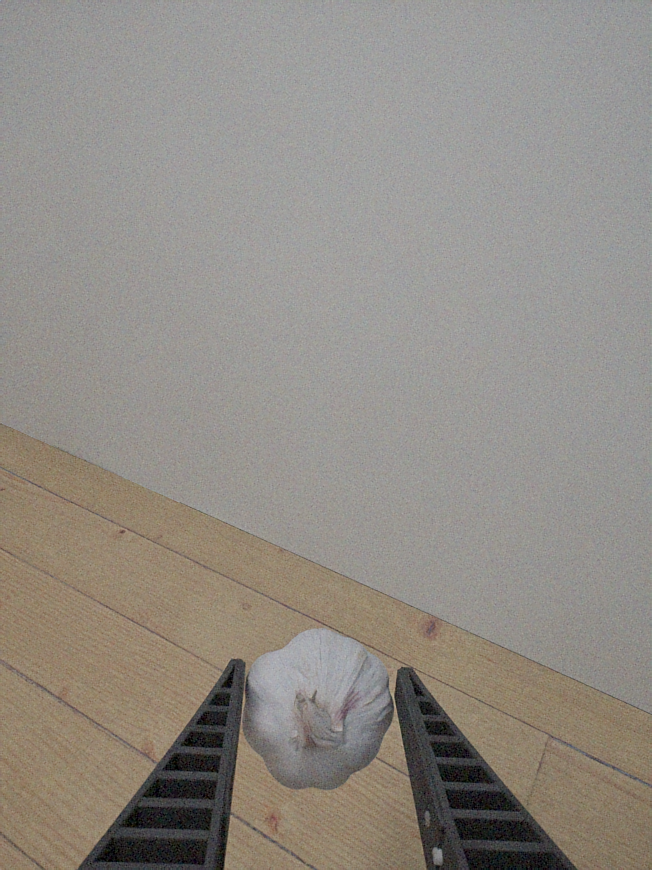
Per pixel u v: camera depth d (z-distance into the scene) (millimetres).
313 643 229
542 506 448
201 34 427
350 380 483
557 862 161
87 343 616
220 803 169
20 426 735
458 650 514
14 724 447
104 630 515
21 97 527
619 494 416
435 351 438
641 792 427
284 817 404
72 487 661
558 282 380
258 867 380
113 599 542
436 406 456
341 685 220
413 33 364
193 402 578
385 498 514
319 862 384
